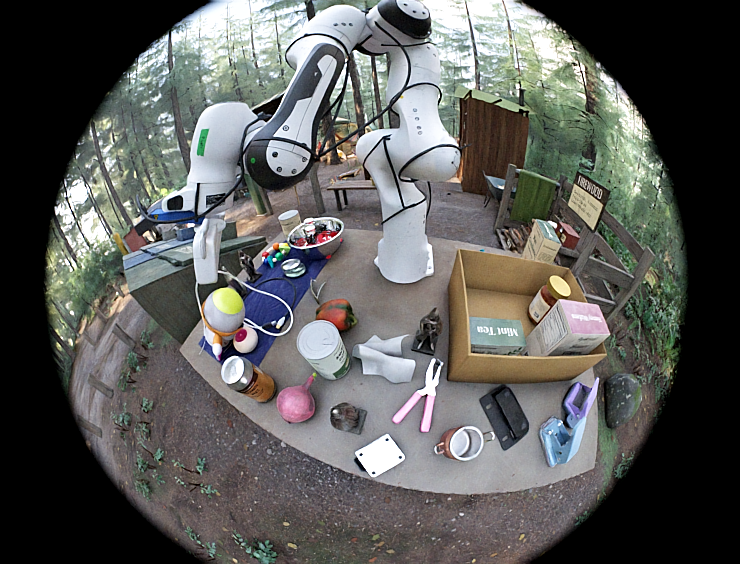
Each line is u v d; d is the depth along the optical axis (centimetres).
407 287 52.5
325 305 41.8
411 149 28.1
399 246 47.0
